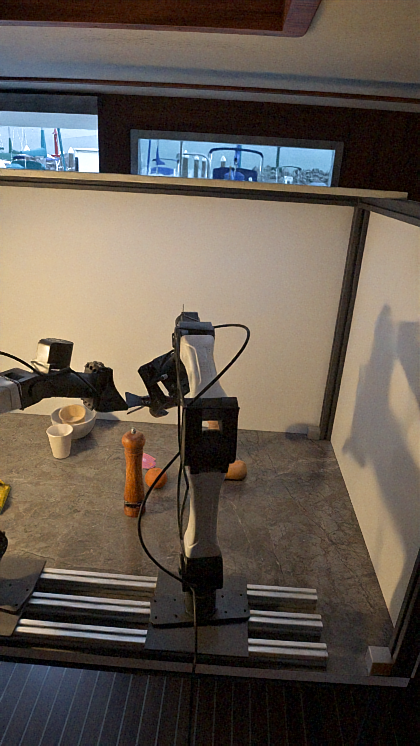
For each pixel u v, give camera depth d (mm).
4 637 924
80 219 1482
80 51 1255
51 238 1509
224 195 1399
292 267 1512
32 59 1383
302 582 1108
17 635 926
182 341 937
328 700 1755
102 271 1543
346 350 1571
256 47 1115
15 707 1665
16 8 933
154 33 1044
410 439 999
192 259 1516
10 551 1143
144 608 989
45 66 1484
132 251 1514
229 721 1669
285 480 1474
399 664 887
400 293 1114
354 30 927
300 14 817
